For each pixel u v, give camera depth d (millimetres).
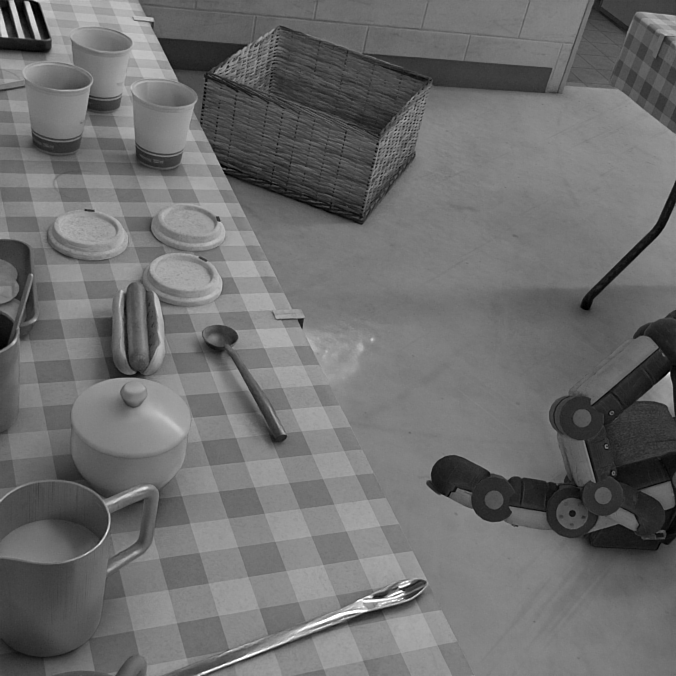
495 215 3008
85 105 1216
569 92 3969
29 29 1486
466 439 2167
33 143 1240
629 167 3528
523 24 3671
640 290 2859
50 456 853
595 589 1912
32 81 1215
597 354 2548
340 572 828
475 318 2545
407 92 3055
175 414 817
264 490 880
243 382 986
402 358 2341
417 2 3454
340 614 787
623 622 1864
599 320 2679
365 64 3048
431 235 2823
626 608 1893
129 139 1311
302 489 892
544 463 2166
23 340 959
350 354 2306
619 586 1933
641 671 1784
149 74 1476
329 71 3090
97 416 792
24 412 885
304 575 817
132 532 810
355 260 2626
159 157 1254
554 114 3750
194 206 1189
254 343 1039
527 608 1836
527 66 3794
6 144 1229
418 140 3292
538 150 3457
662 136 3835
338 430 964
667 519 1932
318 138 2681
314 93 3145
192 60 3283
